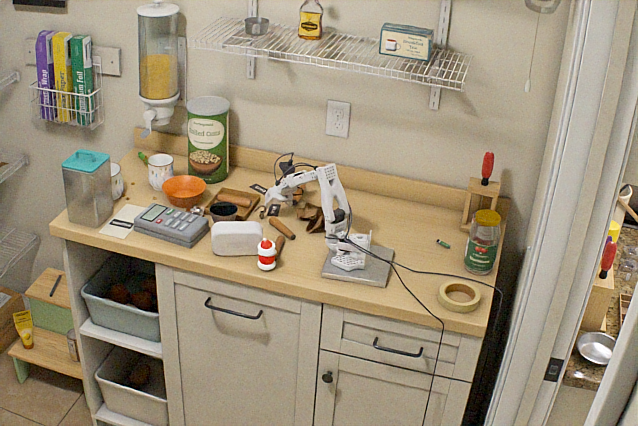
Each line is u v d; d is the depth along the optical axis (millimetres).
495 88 2134
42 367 2905
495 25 2045
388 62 1976
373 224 2243
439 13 2076
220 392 2277
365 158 2365
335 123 2335
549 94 2093
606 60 1311
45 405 2727
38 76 2465
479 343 1906
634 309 411
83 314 2374
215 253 2048
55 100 2532
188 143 2353
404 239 2184
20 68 2582
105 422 2656
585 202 1446
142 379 2680
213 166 2358
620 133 1369
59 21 2441
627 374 422
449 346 1944
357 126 2320
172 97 2317
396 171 2355
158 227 2091
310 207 2181
